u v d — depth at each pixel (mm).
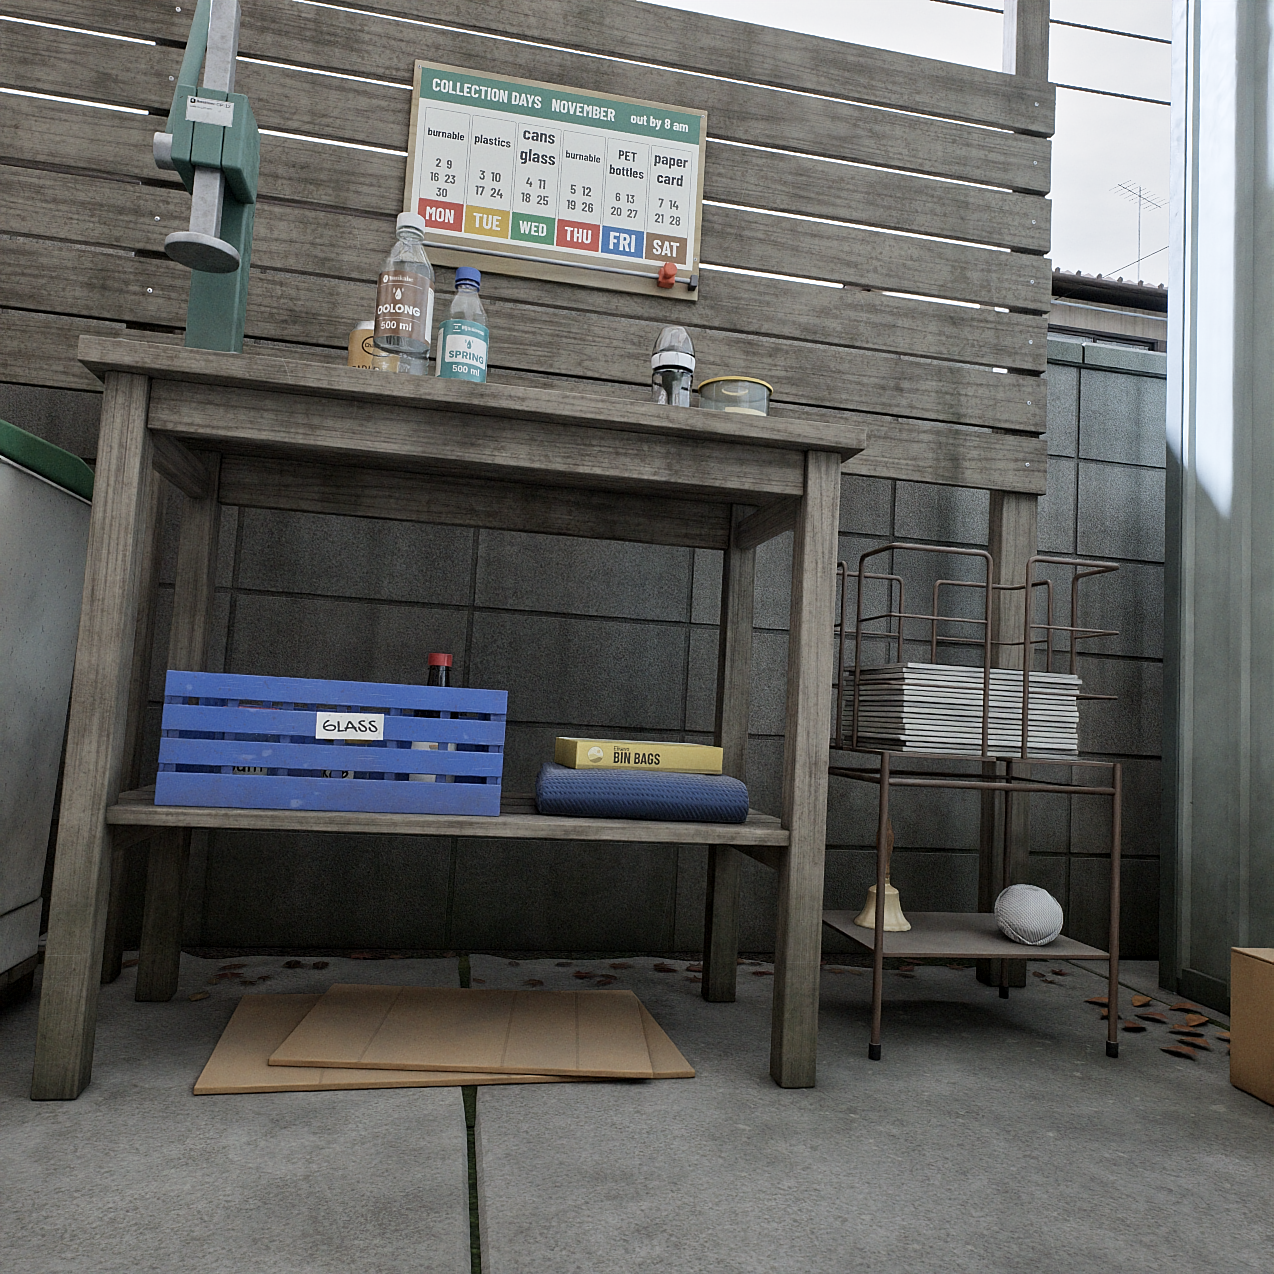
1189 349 1734
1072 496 1955
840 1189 896
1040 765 1900
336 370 1066
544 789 1165
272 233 1478
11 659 1109
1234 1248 831
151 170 1450
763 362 1616
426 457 1116
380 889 1649
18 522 1094
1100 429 1978
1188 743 1675
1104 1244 825
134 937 1572
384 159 1518
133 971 1446
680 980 1569
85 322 1621
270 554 1653
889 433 1651
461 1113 1015
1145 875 1929
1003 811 1661
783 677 1812
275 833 1623
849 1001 1505
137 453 1043
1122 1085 1208
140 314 1433
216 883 1601
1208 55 1753
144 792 1179
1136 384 2001
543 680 1726
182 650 1347
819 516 1188
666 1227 812
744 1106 1074
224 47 1166
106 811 1019
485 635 1712
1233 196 1670
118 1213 785
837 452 1200
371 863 1649
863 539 1862
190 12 1476
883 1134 1022
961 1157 978
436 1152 923
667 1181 892
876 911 1265
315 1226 783
